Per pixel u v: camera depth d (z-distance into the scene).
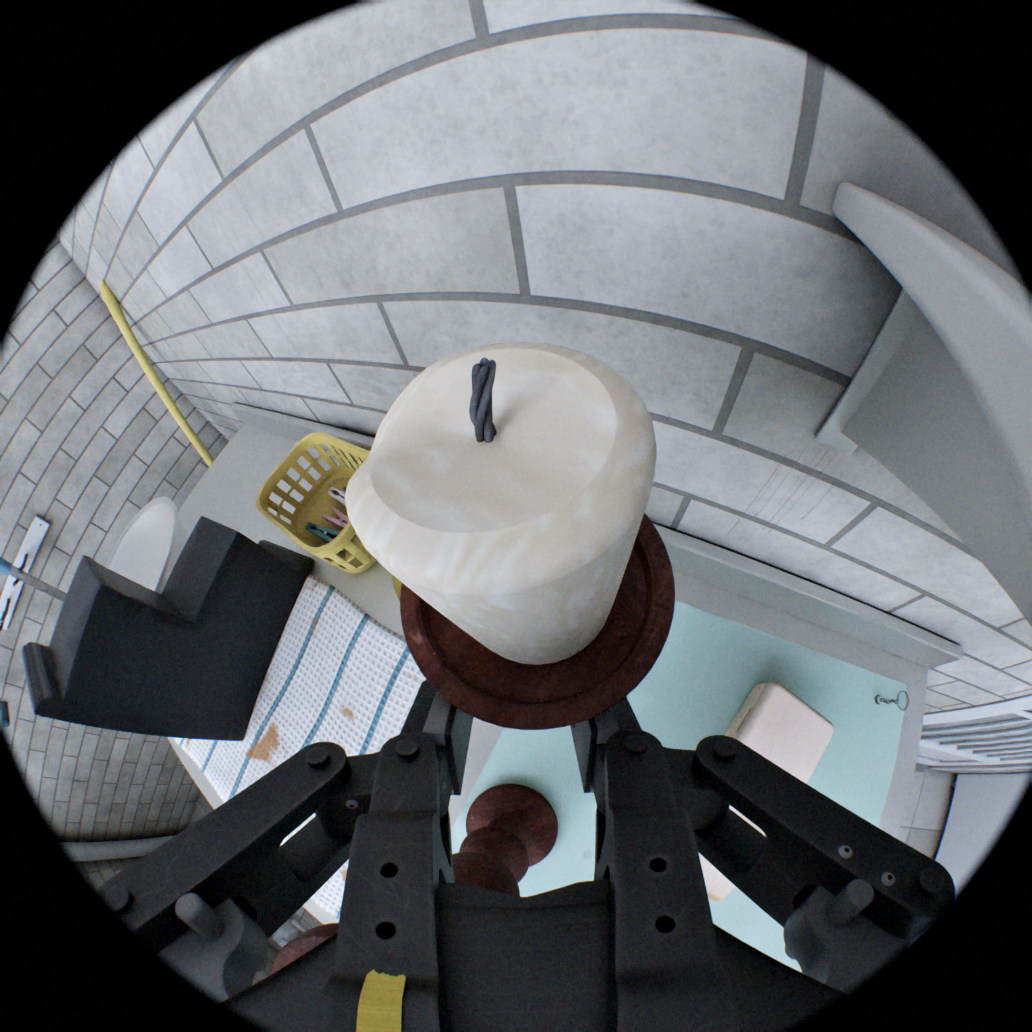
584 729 0.078
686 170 0.079
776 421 0.154
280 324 0.260
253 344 0.311
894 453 0.085
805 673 0.250
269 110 0.075
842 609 0.228
